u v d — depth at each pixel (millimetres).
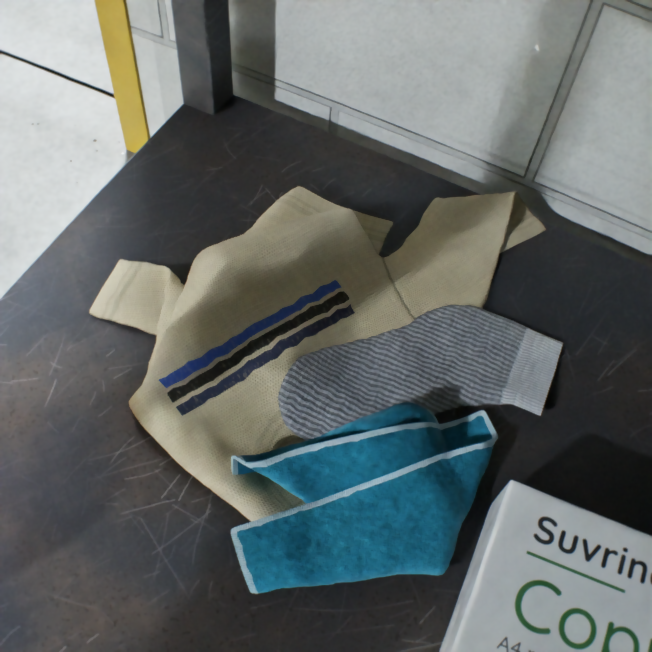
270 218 620
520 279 619
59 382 546
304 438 528
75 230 625
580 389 564
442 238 635
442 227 640
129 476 510
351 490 497
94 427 528
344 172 676
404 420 512
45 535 483
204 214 641
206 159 677
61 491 501
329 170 676
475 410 550
